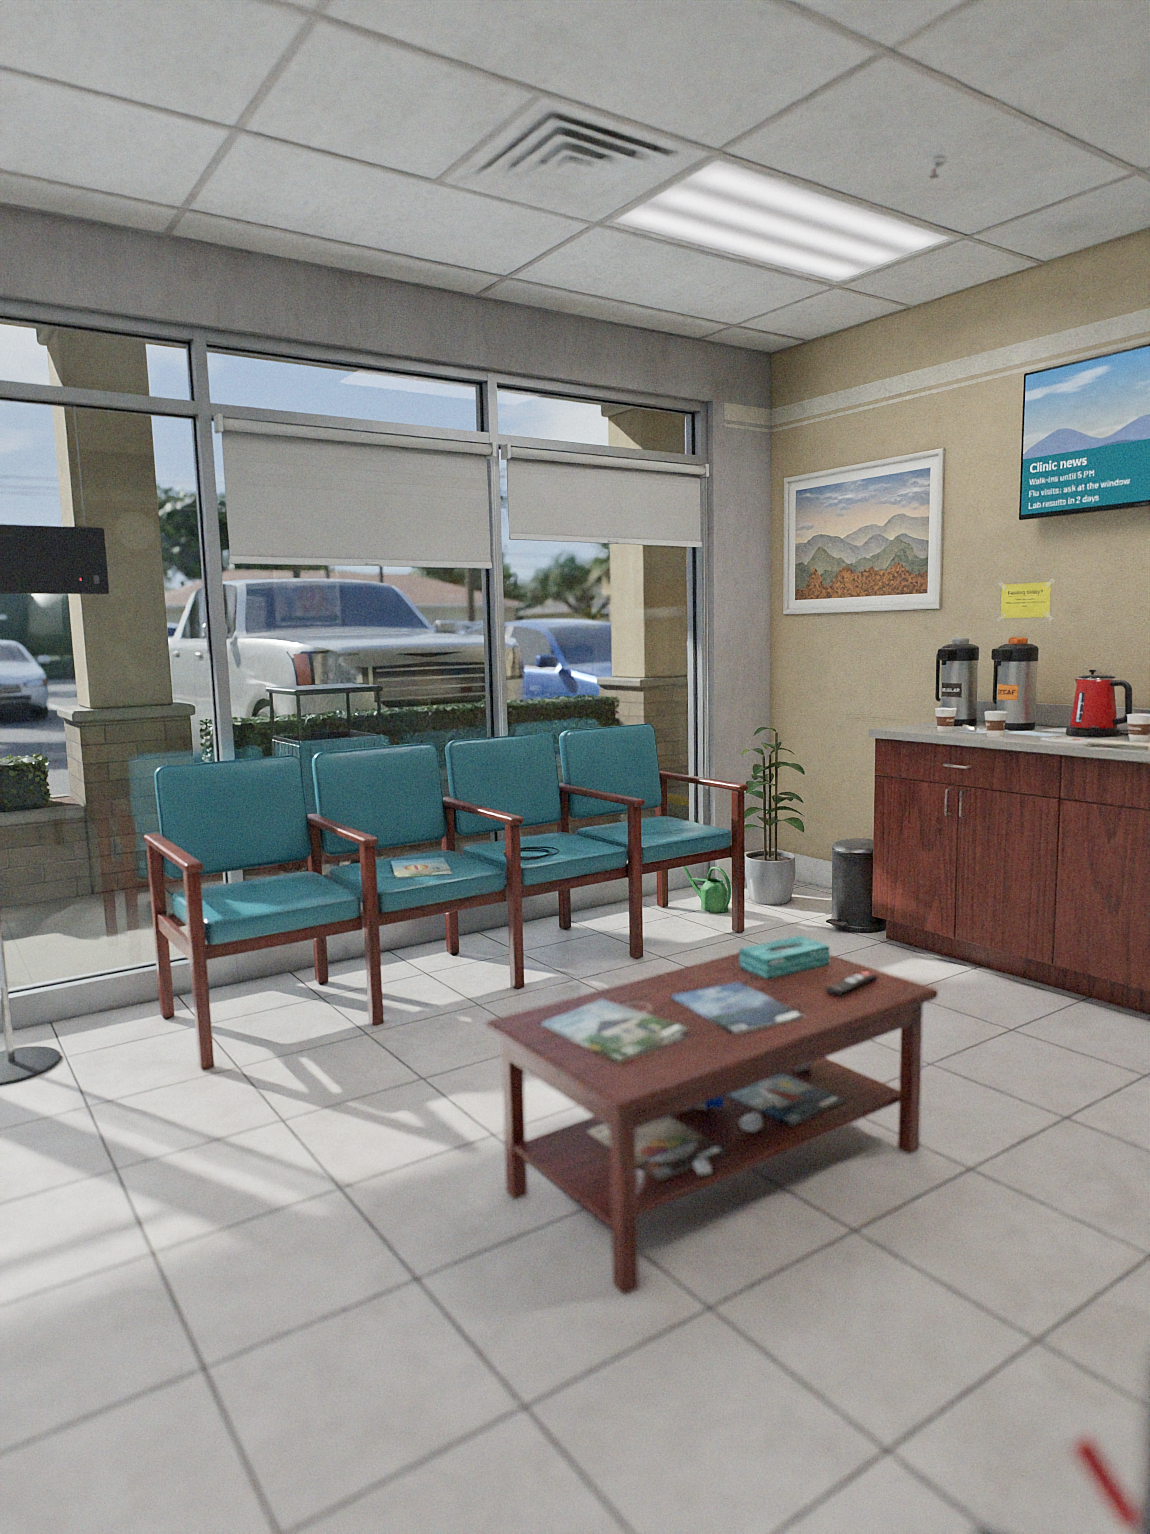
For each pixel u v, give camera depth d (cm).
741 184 316.5
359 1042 330.3
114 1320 197.4
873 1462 160.0
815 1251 214.4
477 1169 250.3
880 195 326.2
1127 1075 294.1
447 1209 233.1
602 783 452.7
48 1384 180.8
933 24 233.3
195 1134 271.1
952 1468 158.5
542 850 397.7
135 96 257.1
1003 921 370.3
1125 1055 307.7
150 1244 222.1
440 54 241.5
